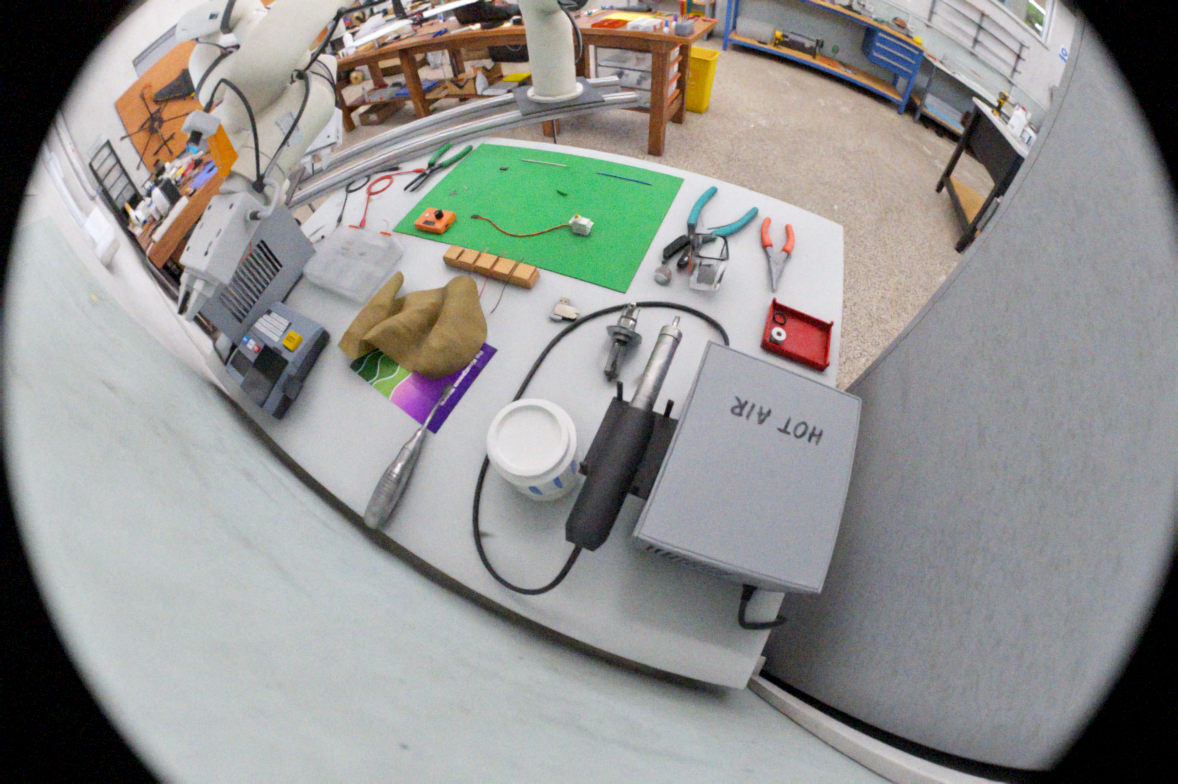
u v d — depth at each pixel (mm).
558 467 333
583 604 347
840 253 549
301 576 174
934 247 1614
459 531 382
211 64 305
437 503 395
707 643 321
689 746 168
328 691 88
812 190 1771
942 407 314
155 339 339
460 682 166
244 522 176
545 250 551
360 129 2401
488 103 765
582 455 414
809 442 287
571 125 2073
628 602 346
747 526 261
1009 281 221
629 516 387
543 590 307
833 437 288
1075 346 123
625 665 360
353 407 450
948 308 341
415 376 467
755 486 274
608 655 384
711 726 214
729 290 513
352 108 2305
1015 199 202
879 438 446
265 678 68
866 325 1372
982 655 117
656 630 331
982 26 1237
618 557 368
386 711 100
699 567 313
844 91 2654
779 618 352
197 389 367
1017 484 165
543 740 134
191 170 1289
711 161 1863
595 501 304
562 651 332
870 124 2309
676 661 314
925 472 310
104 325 154
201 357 643
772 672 414
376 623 184
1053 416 141
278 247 490
